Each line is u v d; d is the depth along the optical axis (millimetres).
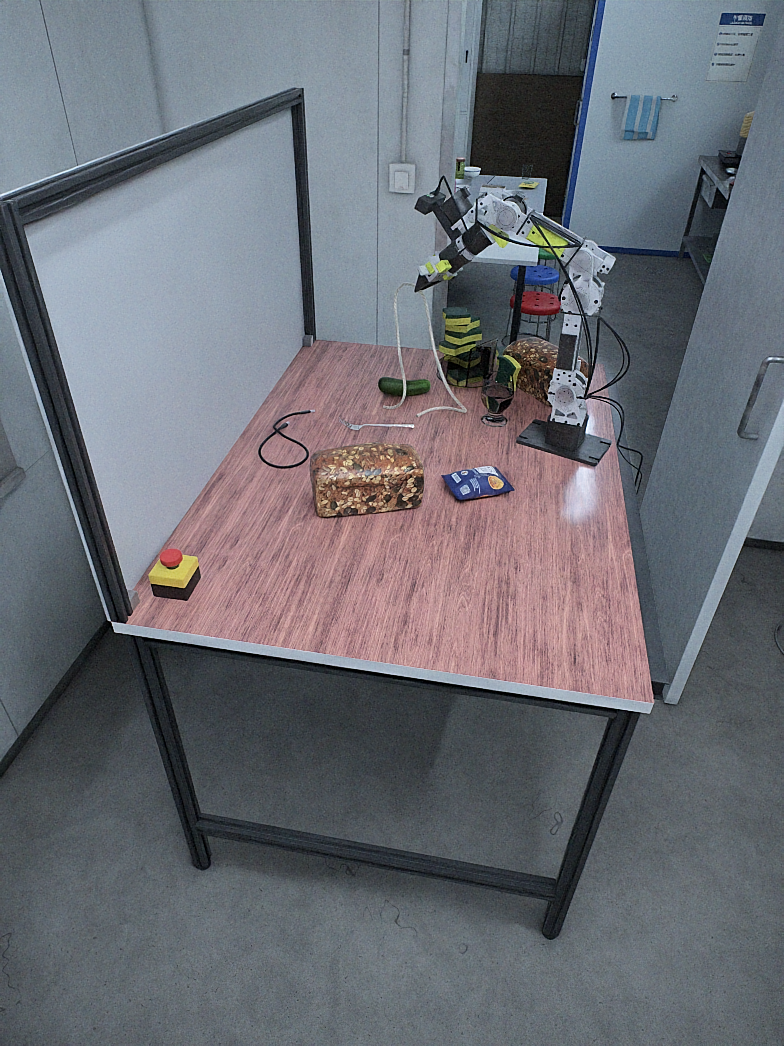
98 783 2009
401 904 1753
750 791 2013
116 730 2152
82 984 1604
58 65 1861
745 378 1856
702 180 5627
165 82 2320
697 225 5911
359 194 2402
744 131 5183
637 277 5643
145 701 1408
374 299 2611
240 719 2190
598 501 1577
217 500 1563
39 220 946
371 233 2471
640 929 1712
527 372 1954
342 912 1736
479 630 1255
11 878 1792
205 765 2059
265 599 1312
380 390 2001
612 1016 1566
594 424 1858
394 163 2295
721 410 2019
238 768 2052
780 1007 1584
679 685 2191
